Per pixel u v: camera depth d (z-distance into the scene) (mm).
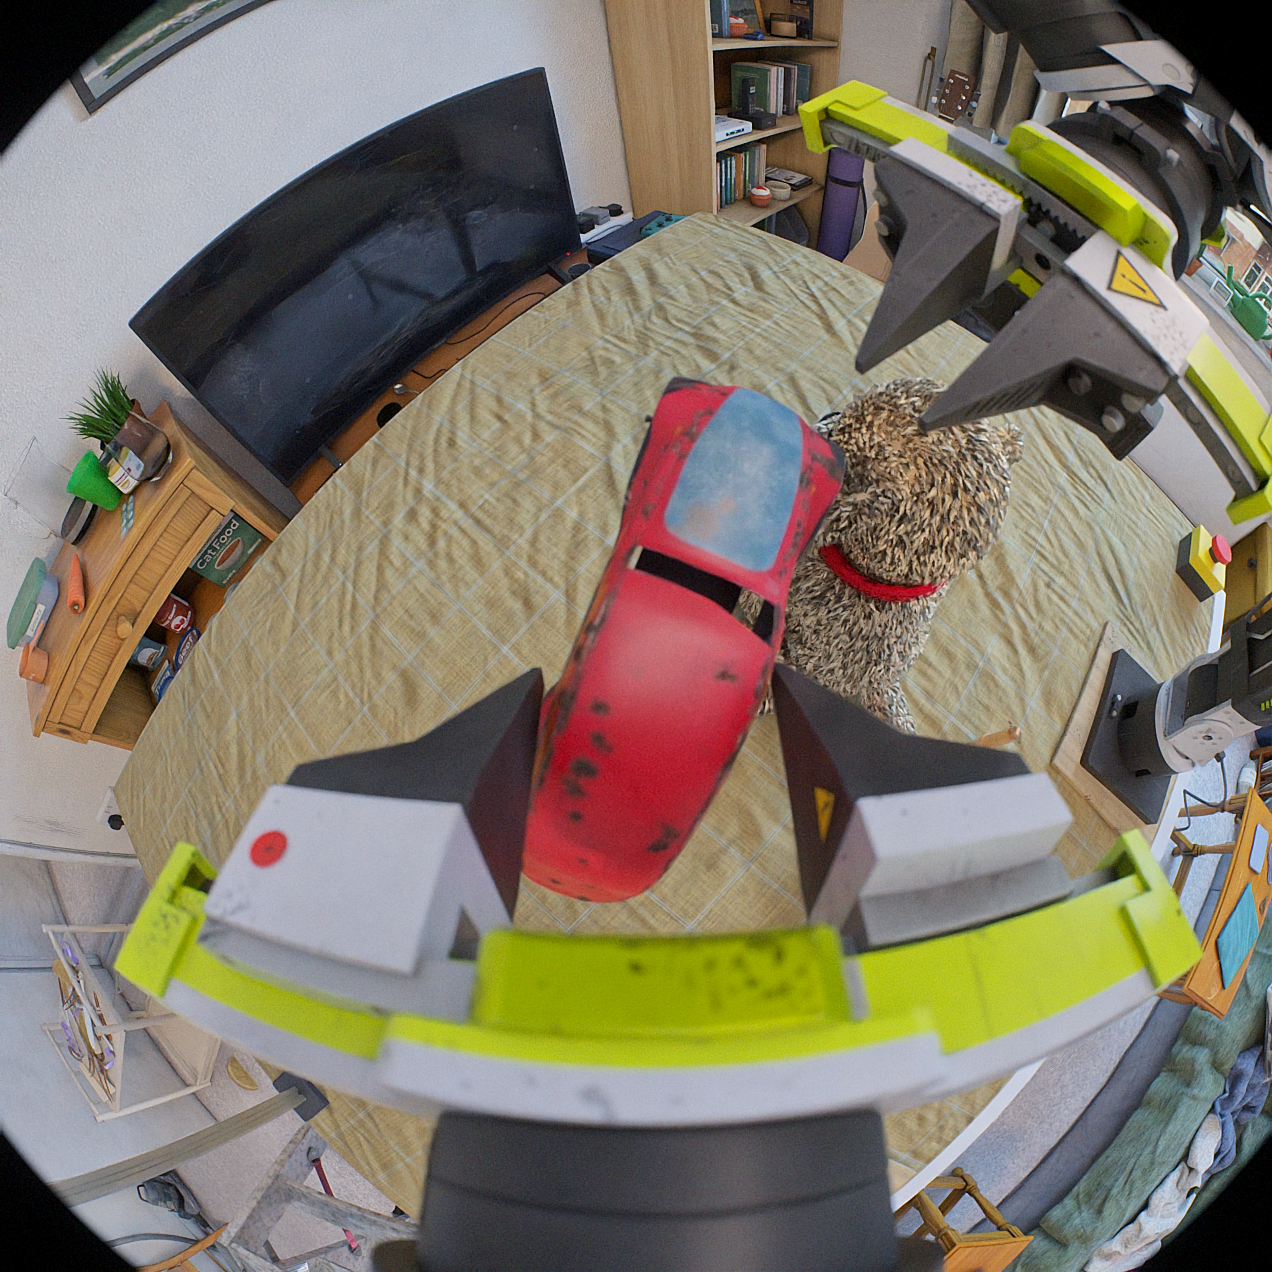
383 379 921
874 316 103
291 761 466
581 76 751
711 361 572
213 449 827
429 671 481
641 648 113
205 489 613
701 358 575
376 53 420
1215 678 242
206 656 520
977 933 58
